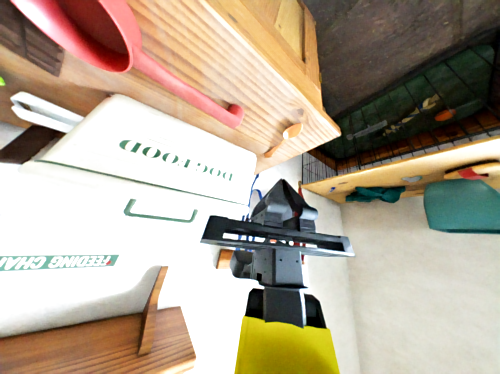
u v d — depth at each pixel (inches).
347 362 27.60
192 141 8.52
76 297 11.16
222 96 6.82
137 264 13.76
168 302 14.34
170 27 4.61
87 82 6.84
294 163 36.21
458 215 20.43
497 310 21.08
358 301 33.49
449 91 25.38
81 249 11.90
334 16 19.67
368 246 36.02
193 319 15.17
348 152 45.55
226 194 8.73
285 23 11.17
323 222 36.72
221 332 16.38
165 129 7.83
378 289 31.66
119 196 7.48
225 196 8.65
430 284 26.55
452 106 27.88
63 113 8.70
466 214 19.86
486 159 17.47
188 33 4.71
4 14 4.64
